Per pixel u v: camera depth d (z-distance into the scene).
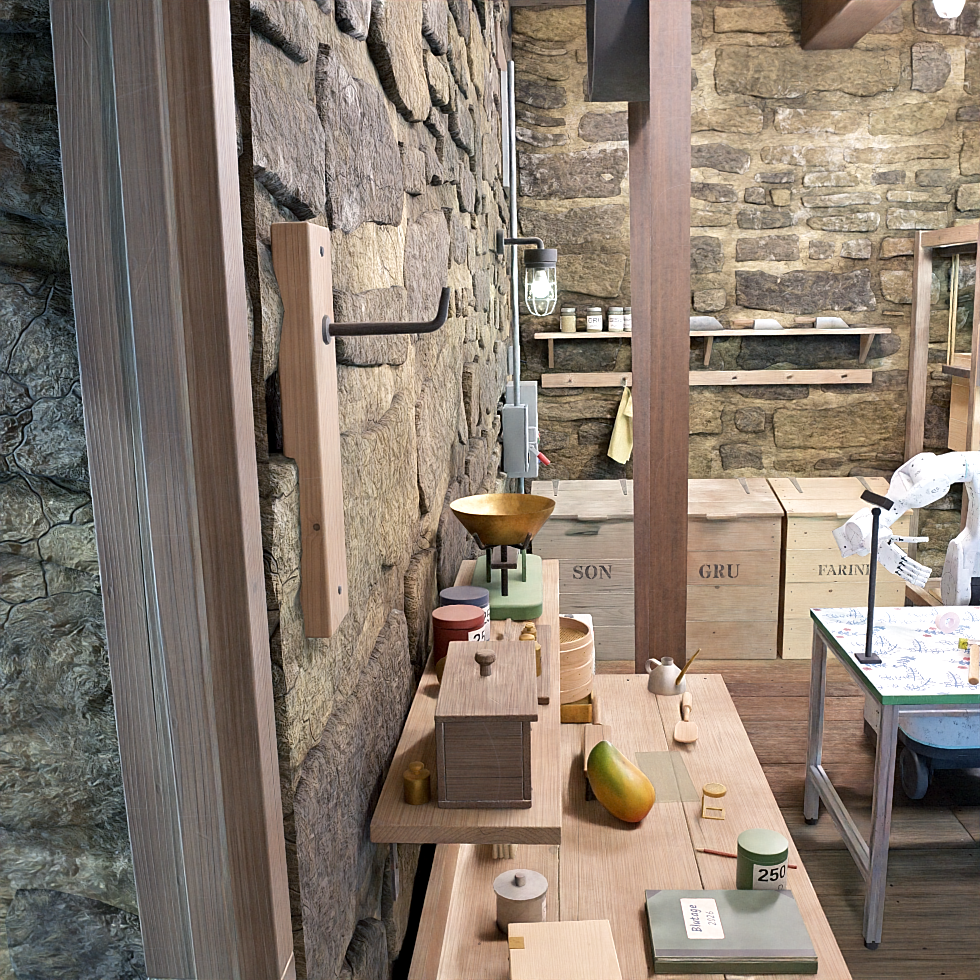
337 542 0.806
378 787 1.137
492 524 1.604
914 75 4.792
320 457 0.754
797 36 4.800
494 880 1.554
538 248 3.407
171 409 0.603
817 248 4.980
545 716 1.278
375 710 1.133
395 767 1.146
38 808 0.742
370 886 1.147
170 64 0.579
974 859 3.064
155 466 0.611
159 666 0.654
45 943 0.758
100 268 0.605
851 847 2.811
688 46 2.395
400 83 1.289
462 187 2.255
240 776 0.666
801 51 4.799
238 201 0.627
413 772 1.062
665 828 1.695
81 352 0.616
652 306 2.508
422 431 1.576
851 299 5.021
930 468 3.270
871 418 5.125
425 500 1.556
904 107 4.823
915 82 4.798
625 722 2.127
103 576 0.644
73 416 0.670
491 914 1.466
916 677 2.610
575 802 1.792
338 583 0.808
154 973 0.700
